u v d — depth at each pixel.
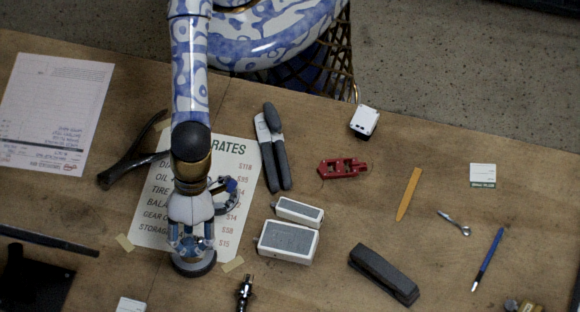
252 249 2.789
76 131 2.947
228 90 2.983
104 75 3.016
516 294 2.714
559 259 2.748
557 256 2.751
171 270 2.773
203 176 2.572
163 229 2.820
